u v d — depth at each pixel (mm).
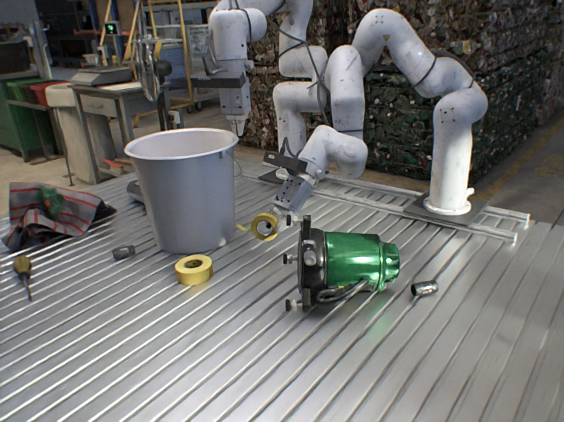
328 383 734
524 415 662
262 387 733
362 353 794
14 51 4311
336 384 731
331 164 4108
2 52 4237
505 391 704
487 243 1131
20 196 1320
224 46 1036
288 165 1031
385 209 1326
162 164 1036
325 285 902
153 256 1148
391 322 867
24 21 17206
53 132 4736
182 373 771
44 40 7099
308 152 1096
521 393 699
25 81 4318
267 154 1089
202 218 1113
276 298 956
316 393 716
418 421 661
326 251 892
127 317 920
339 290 923
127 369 785
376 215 1311
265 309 926
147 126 5869
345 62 1137
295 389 726
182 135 1261
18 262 1080
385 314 890
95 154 3832
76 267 1116
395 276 926
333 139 1089
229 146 1087
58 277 1076
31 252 1199
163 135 1240
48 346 850
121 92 3010
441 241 1151
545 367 746
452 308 898
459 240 1152
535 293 932
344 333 844
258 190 1537
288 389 726
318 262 881
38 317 935
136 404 713
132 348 834
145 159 1029
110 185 1651
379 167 3832
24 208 1335
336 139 1087
